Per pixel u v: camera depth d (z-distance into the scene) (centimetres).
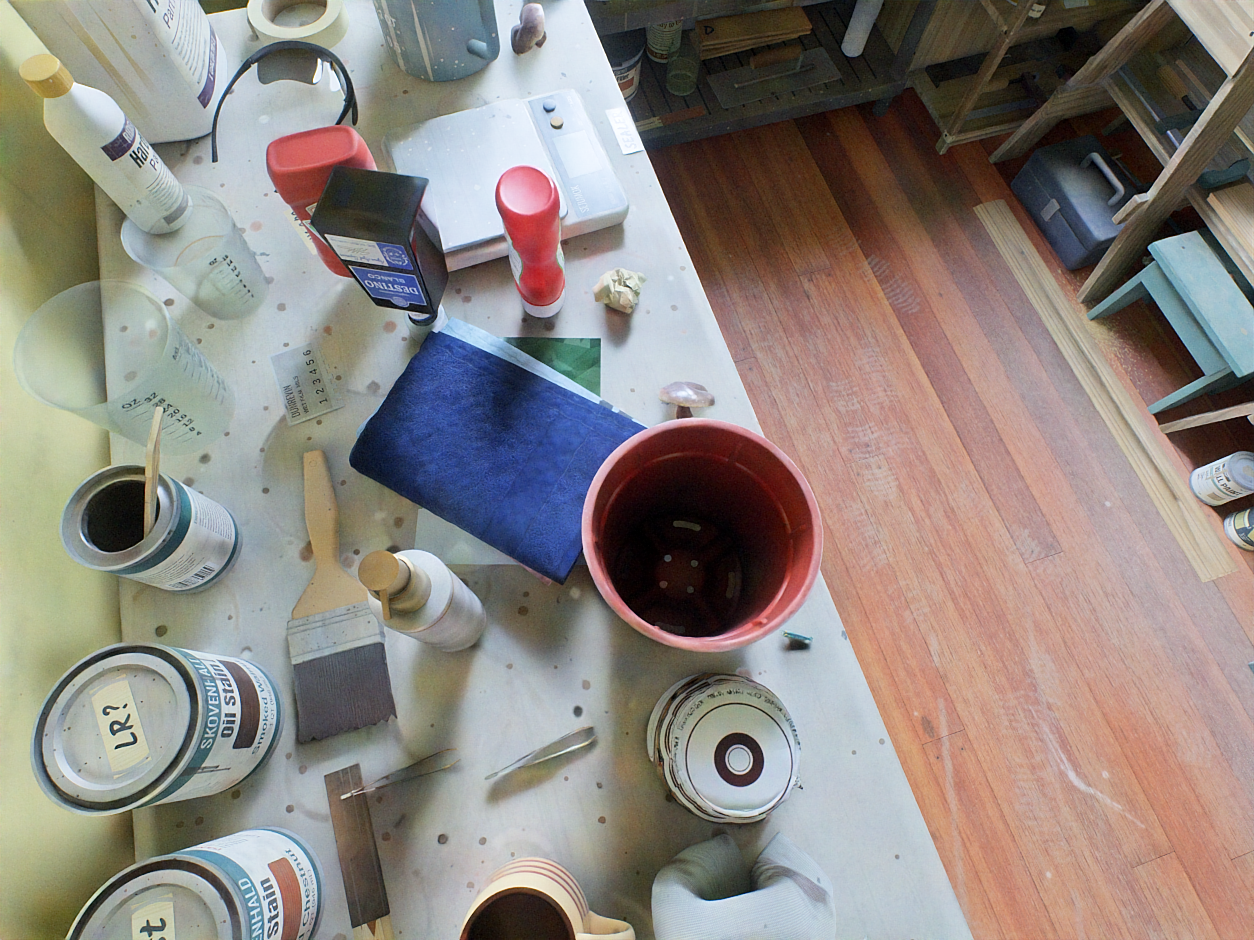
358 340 67.6
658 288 70.6
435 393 60.4
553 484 57.7
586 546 44.5
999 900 117.0
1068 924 116.0
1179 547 139.9
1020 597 135.5
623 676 57.1
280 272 70.1
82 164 62.5
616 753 55.0
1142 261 164.6
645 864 52.3
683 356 67.9
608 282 67.1
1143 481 144.5
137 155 63.9
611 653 57.7
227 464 62.7
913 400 150.2
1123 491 143.9
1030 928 115.7
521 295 65.6
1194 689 130.1
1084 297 158.8
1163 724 127.8
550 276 61.1
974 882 117.9
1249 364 128.6
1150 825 121.7
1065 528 140.8
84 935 39.6
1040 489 143.6
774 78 167.7
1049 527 140.7
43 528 56.5
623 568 60.3
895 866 52.7
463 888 51.4
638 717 56.0
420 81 79.8
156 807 52.8
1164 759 125.6
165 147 75.4
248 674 52.5
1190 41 178.4
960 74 174.7
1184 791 123.8
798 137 175.9
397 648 57.4
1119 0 148.4
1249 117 142.8
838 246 164.2
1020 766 124.6
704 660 57.7
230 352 66.8
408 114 78.0
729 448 49.7
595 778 54.3
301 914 47.1
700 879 45.5
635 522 59.7
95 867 51.9
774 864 49.9
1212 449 147.9
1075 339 155.6
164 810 52.8
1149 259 162.9
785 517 49.7
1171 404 146.2
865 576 136.2
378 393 65.6
